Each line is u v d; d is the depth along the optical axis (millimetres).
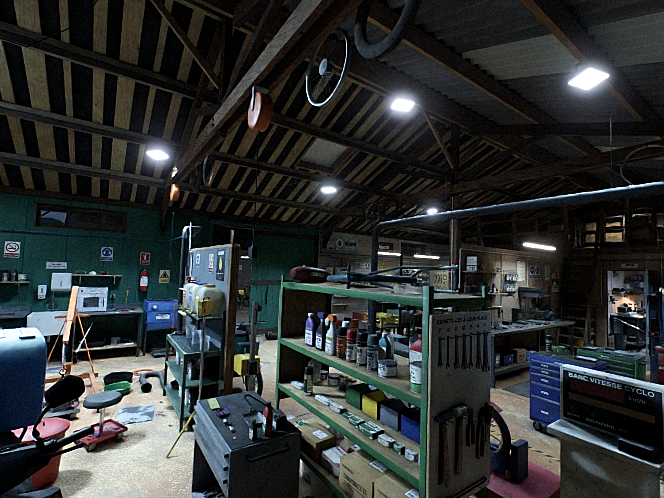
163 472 2863
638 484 1709
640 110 3907
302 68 4825
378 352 2043
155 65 4323
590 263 8314
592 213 12068
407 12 1569
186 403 3900
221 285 4086
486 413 1682
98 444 3261
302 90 5170
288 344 2552
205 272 4754
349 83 5183
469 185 5730
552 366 3767
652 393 1787
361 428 1888
